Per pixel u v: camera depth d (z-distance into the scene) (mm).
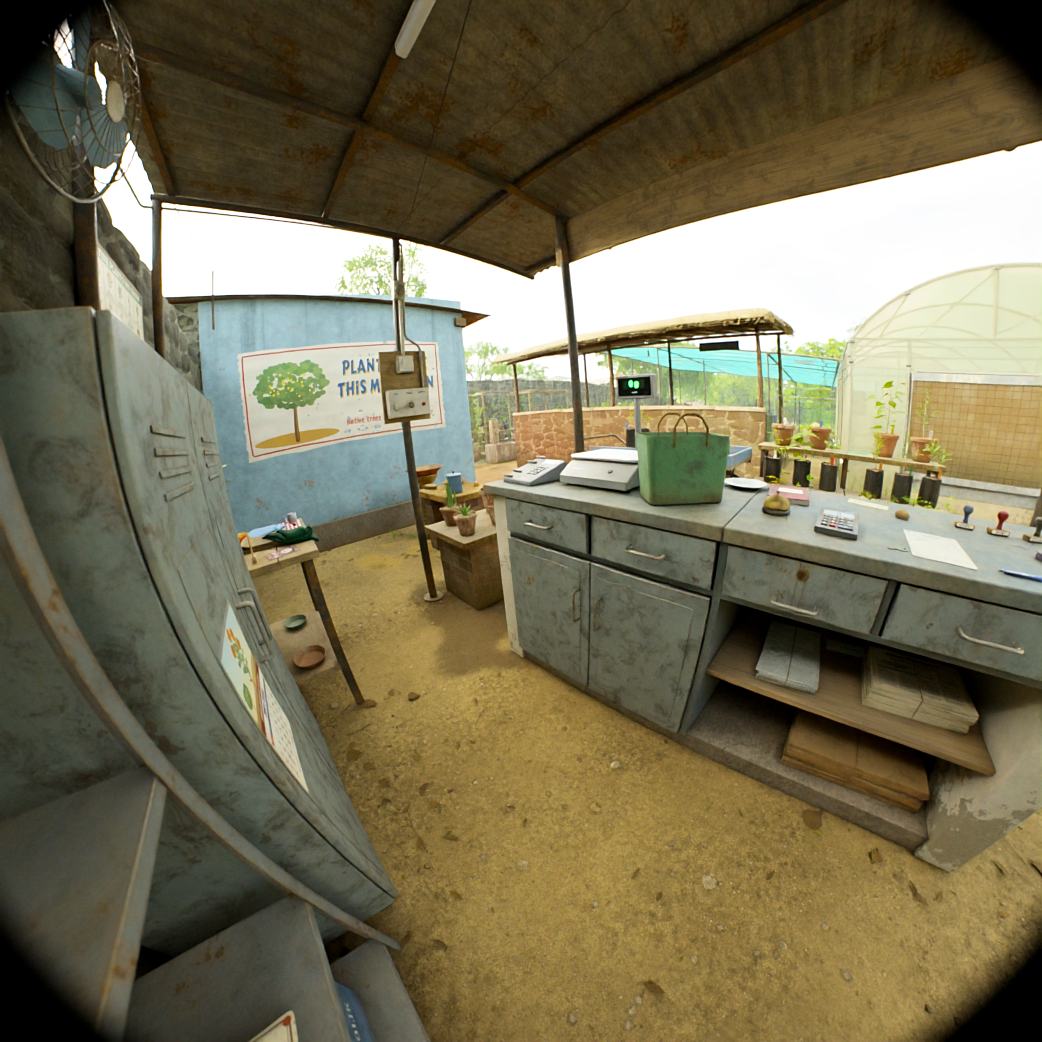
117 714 156
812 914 370
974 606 319
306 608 2139
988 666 297
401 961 396
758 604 717
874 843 450
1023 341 1212
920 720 460
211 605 377
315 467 3076
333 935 393
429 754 1069
